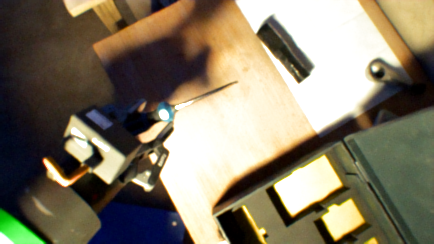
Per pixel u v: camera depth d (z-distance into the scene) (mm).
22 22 1485
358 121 575
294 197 543
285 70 591
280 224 508
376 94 584
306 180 548
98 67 1446
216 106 579
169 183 555
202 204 549
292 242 503
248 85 586
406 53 598
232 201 494
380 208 471
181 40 601
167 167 560
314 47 599
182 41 600
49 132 1394
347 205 540
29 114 1408
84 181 307
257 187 493
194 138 569
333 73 590
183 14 610
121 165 272
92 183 311
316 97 582
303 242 503
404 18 579
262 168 560
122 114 398
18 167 1368
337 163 525
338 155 519
